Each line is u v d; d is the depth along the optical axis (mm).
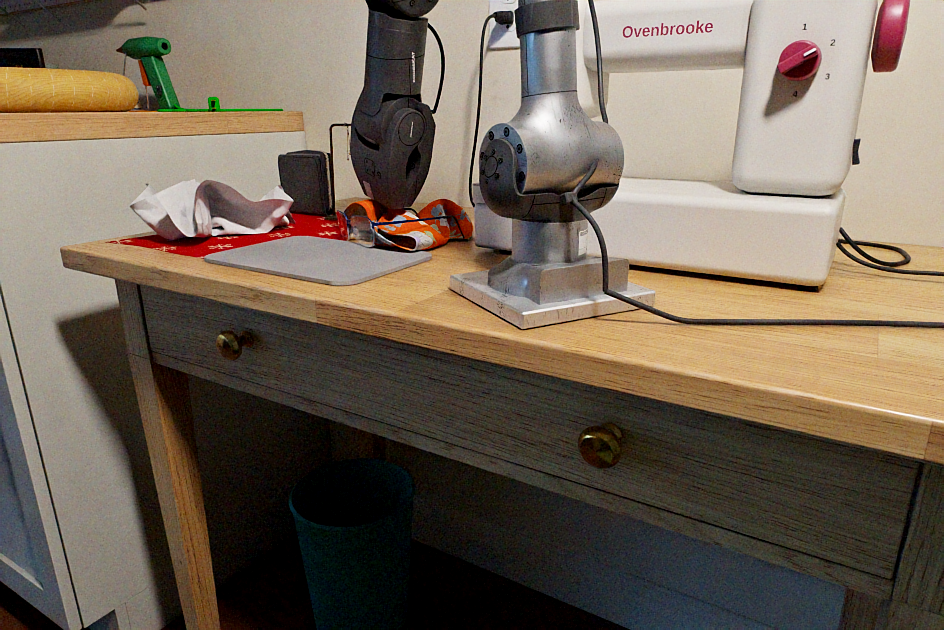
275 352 690
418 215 845
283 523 1385
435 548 1368
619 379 434
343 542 1018
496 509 1264
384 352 603
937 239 771
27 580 1056
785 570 983
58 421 945
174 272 677
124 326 838
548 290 497
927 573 401
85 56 1583
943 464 346
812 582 965
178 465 893
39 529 964
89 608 1033
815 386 383
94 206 940
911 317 509
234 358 686
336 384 651
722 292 581
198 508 935
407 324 522
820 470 421
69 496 976
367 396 632
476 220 739
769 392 384
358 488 1218
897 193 780
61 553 981
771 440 433
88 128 916
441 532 1345
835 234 584
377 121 709
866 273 644
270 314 614
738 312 523
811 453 421
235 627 1161
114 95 986
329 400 664
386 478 1202
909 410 352
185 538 925
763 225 579
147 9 1415
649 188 673
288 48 1230
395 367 601
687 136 890
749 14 585
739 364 417
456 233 823
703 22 605
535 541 1225
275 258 703
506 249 730
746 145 602
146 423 880
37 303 895
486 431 563
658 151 916
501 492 1245
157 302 785
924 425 345
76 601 1018
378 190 761
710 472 462
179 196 783
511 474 564
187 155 1054
